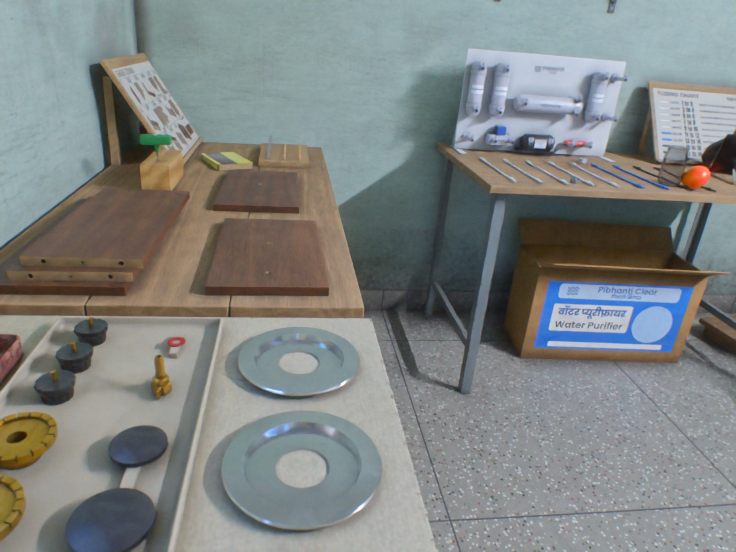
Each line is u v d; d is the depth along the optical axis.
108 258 0.862
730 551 1.370
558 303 2.072
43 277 0.840
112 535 0.411
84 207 1.079
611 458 1.663
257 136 2.089
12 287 0.823
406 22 1.984
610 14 2.057
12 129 1.051
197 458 0.519
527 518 1.428
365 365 0.687
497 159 1.936
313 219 1.263
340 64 2.017
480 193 2.293
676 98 2.140
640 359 2.198
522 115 2.034
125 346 0.678
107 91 1.502
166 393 0.596
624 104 2.208
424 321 2.390
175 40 1.918
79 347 0.630
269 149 1.707
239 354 0.671
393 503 0.486
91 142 1.487
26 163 1.112
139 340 0.693
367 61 2.024
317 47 1.984
